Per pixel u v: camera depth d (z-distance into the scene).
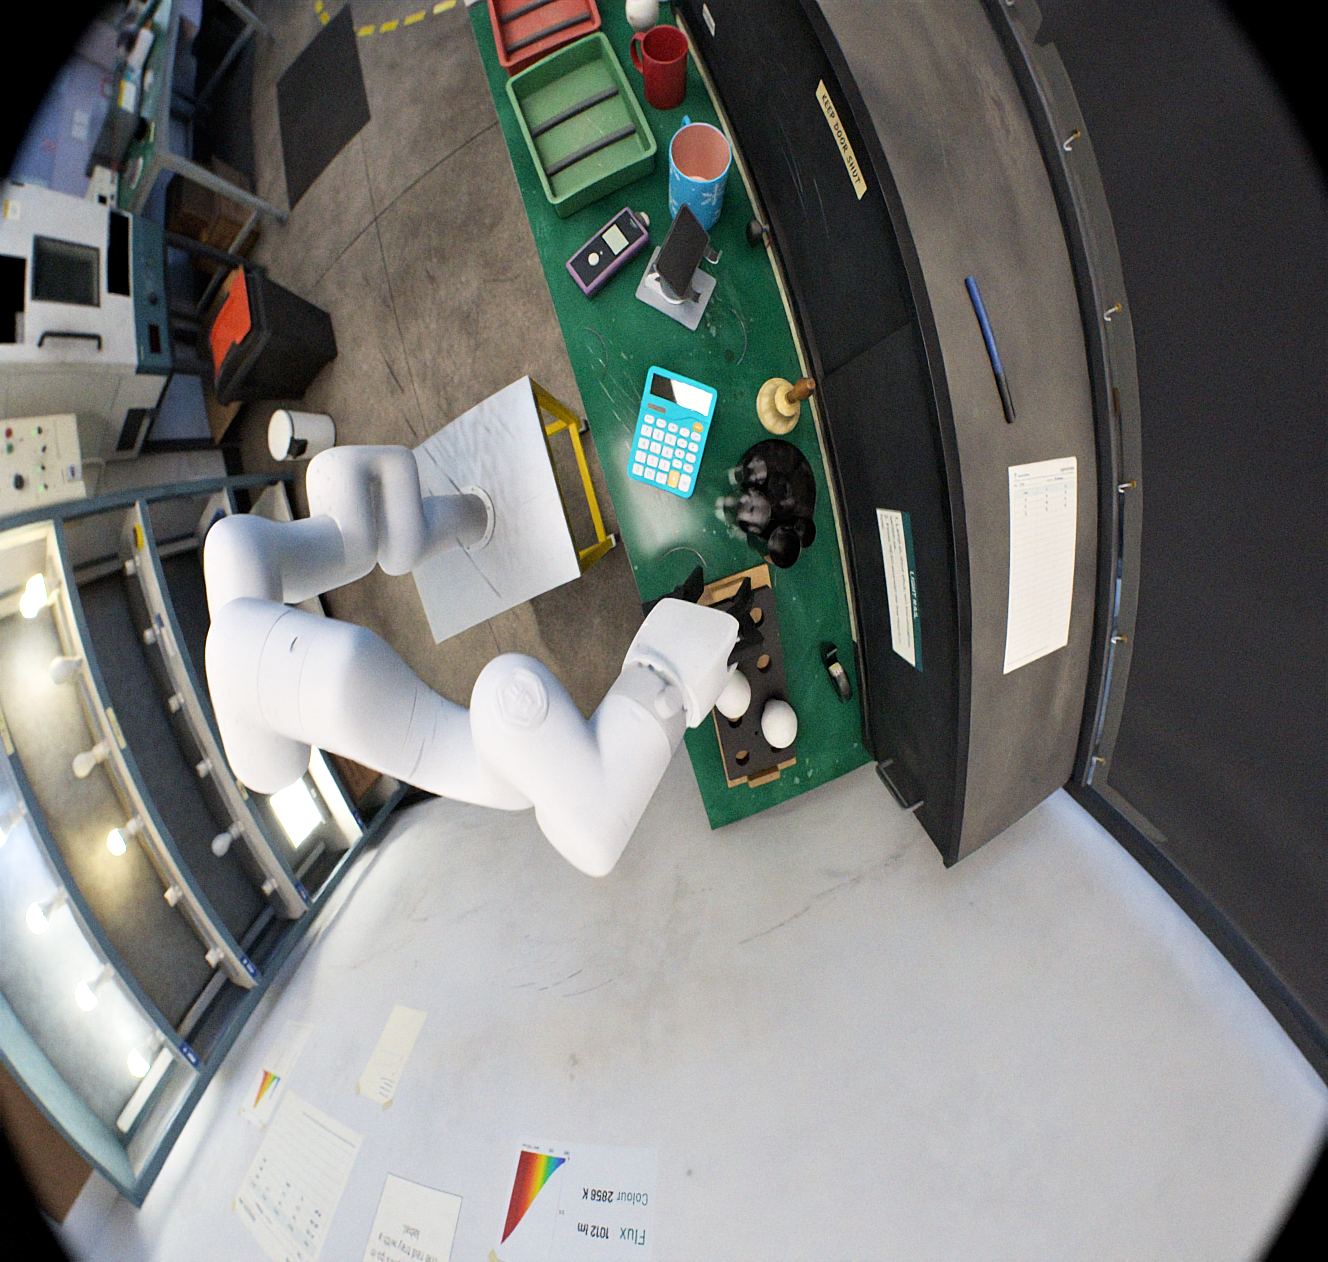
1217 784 0.152
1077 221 0.175
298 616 0.207
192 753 0.759
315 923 1.026
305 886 1.223
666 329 0.545
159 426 0.693
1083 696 0.378
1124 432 0.226
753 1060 0.436
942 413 0.286
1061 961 0.302
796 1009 0.474
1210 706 0.164
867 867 0.617
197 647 0.902
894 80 0.179
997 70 0.145
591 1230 0.286
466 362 1.176
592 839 0.237
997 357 0.255
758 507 0.593
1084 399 0.261
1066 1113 0.174
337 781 1.256
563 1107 0.445
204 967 0.617
